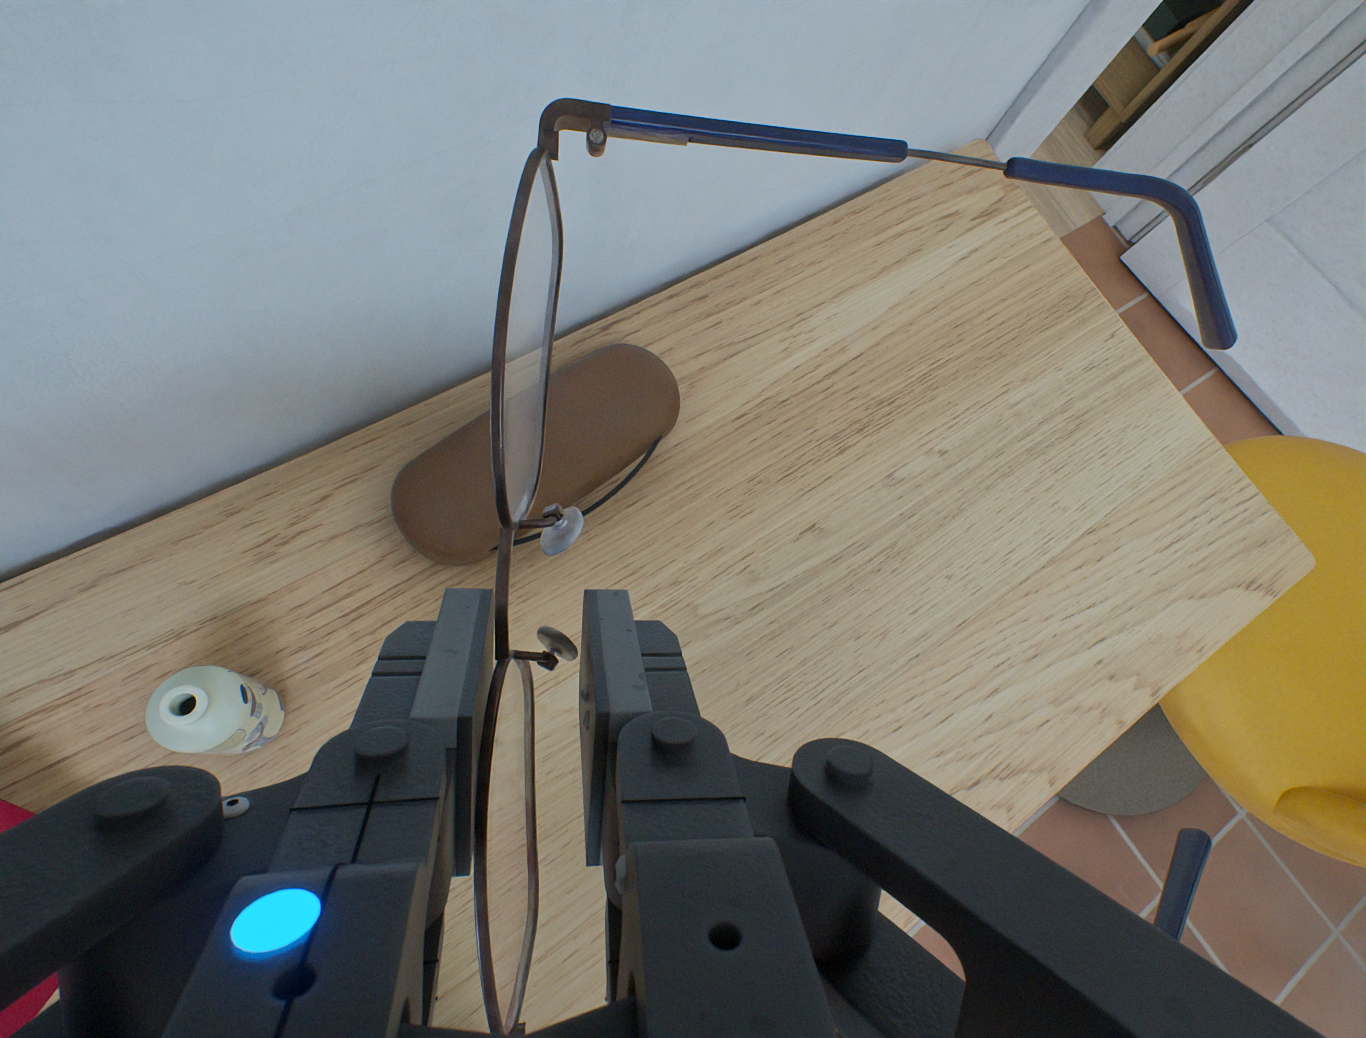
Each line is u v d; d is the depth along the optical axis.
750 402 0.475
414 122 0.285
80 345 0.291
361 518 0.404
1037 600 0.482
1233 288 1.549
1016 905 0.072
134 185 0.249
